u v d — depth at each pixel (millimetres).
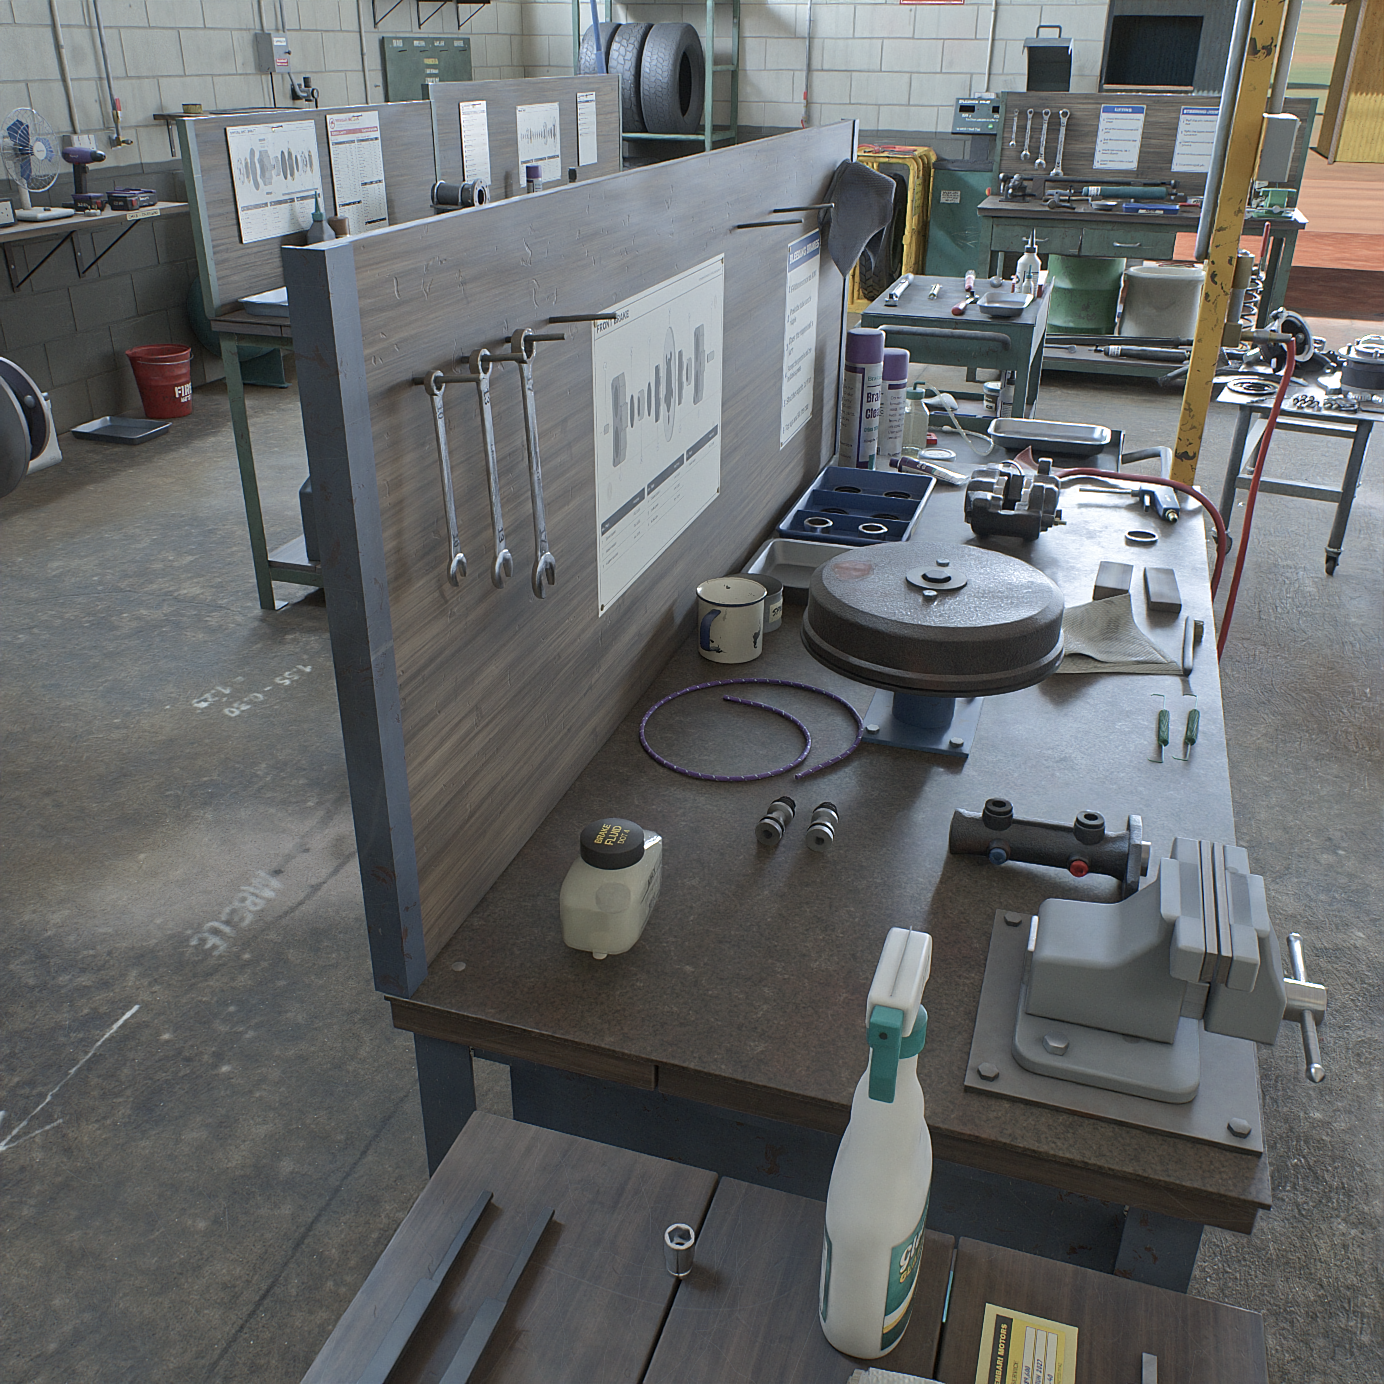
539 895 1129
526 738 1164
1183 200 6532
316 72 7003
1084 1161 867
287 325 3472
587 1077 1029
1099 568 1789
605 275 1183
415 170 4409
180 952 2467
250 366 6446
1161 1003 924
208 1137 2053
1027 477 2023
